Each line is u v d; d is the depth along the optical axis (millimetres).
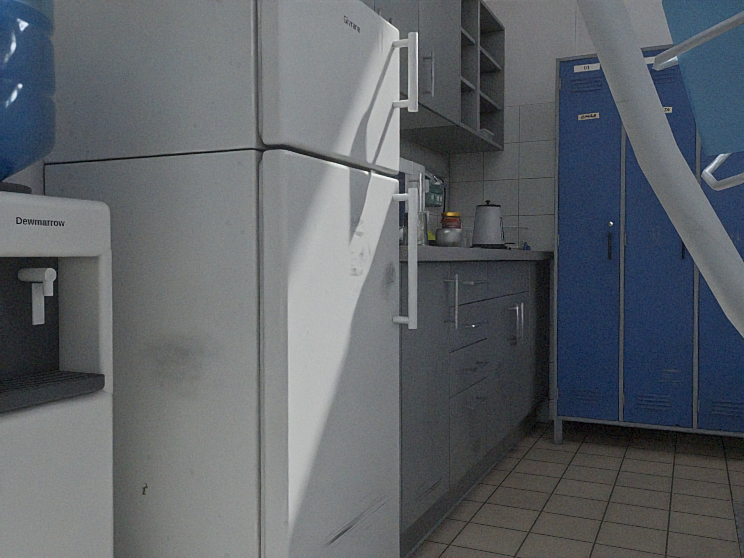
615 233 3143
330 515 1423
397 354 1739
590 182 3182
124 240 1407
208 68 1310
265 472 1283
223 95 1297
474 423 2437
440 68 2823
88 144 1440
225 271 1307
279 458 1268
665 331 3068
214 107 1307
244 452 1300
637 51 124
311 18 1331
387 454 1688
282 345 1261
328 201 1400
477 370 2465
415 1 2562
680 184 125
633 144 127
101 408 1220
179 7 1333
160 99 1359
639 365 3116
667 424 3076
